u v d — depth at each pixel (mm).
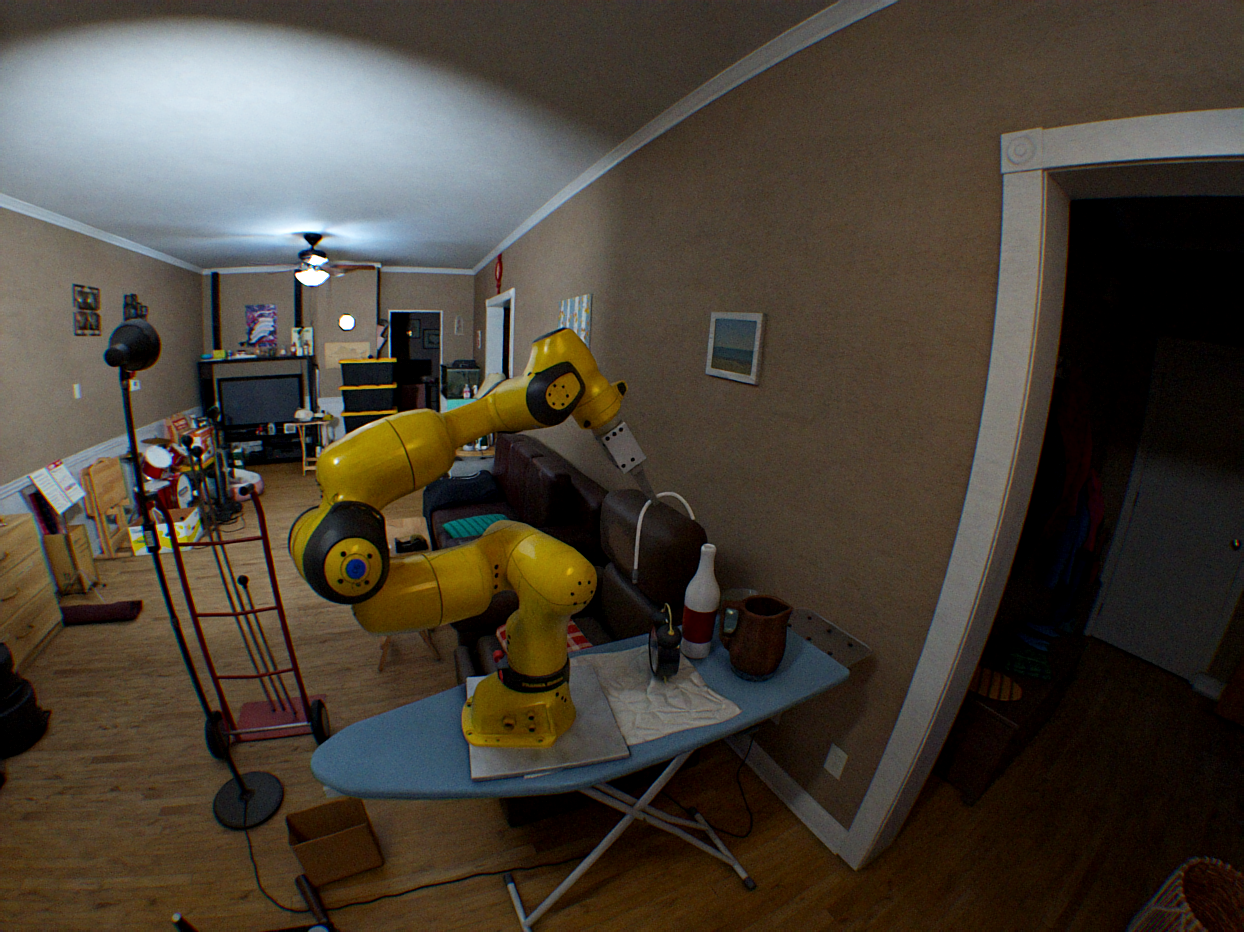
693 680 1033
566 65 1534
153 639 2004
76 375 2534
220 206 2743
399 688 2074
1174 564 2071
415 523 2398
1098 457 2401
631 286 2440
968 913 1048
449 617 642
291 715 1756
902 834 1396
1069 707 1934
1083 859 1117
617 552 1796
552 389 739
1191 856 953
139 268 3379
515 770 741
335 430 6166
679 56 1446
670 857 1367
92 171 1619
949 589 1048
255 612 1488
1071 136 654
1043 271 794
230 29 982
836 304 1317
